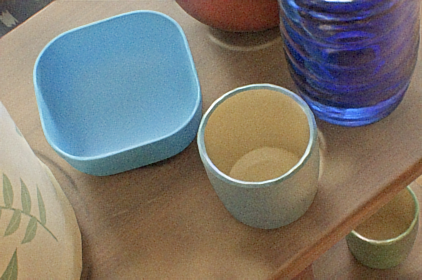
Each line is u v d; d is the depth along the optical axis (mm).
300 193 574
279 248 612
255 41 687
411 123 639
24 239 535
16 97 694
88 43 669
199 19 662
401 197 899
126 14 656
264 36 687
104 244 631
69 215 614
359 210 619
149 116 664
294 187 562
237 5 637
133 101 672
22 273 542
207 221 628
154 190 644
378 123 642
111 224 637
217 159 606
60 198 618
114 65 682
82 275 623
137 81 679
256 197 561
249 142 624
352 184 625
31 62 707
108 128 665
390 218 933
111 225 636
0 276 522
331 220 615
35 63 648
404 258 904
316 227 615
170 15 708
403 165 626
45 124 627
